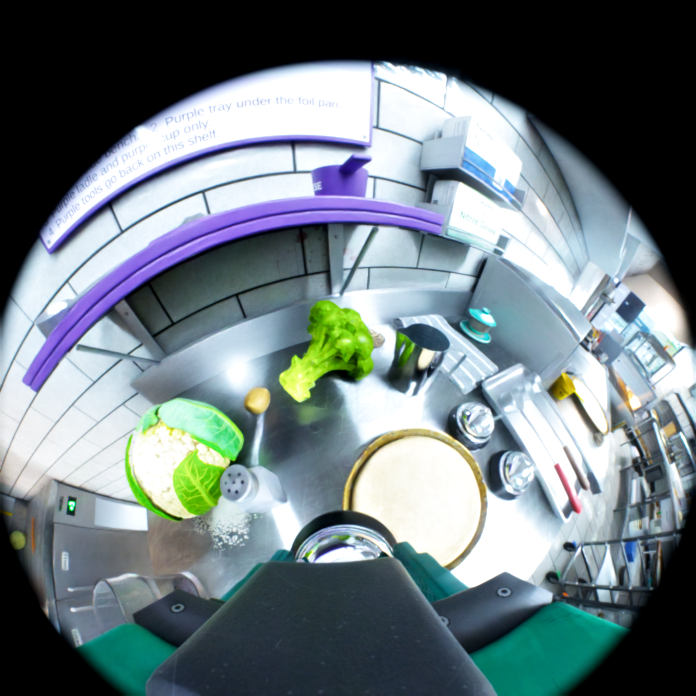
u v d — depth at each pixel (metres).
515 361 0.419
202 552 0.176
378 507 0.215
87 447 0.233
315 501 0.230
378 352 0.382
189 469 0.143
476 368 0.359
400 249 0.300
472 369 0.356
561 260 0.358
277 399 0.317
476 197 0.135
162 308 0.198
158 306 0.189
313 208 0.085
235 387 0.334
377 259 0.311
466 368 0.357
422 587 0.053
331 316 0.219
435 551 0.180
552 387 0.349
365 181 0.103
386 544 0.111
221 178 0.083
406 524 0.202
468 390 0.328
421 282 0.399
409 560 0.075
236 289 0.256
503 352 0.422
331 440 0.277
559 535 0.709
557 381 0.326
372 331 0.376
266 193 0.133
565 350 0.245
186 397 0.325
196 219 0.073
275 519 0.215
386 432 0.284
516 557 0.162
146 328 0.201
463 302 0.467
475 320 0.407
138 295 0.148
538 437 0.238
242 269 0.230
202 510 0.161
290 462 0.258
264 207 0.072
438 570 0.058
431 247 0.305
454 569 0.160
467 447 0.259
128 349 0.199
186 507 0.142
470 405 0.258
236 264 0.217
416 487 0.227
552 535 0.163
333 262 0.283
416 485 0.228
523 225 0.225
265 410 0.305
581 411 0.313
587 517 0.691
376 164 0.123
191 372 0.310
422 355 0.240
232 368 0.364
